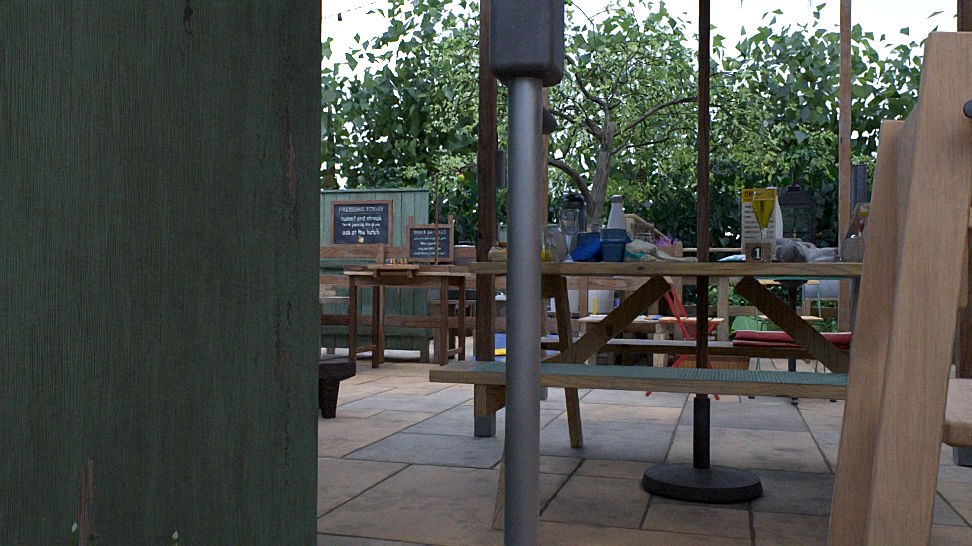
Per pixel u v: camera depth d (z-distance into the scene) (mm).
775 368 6939
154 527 864
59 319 739
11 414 691
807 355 3173
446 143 25002
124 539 821
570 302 6793
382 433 3816
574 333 6947
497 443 3606
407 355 7789
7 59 685
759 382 2097
